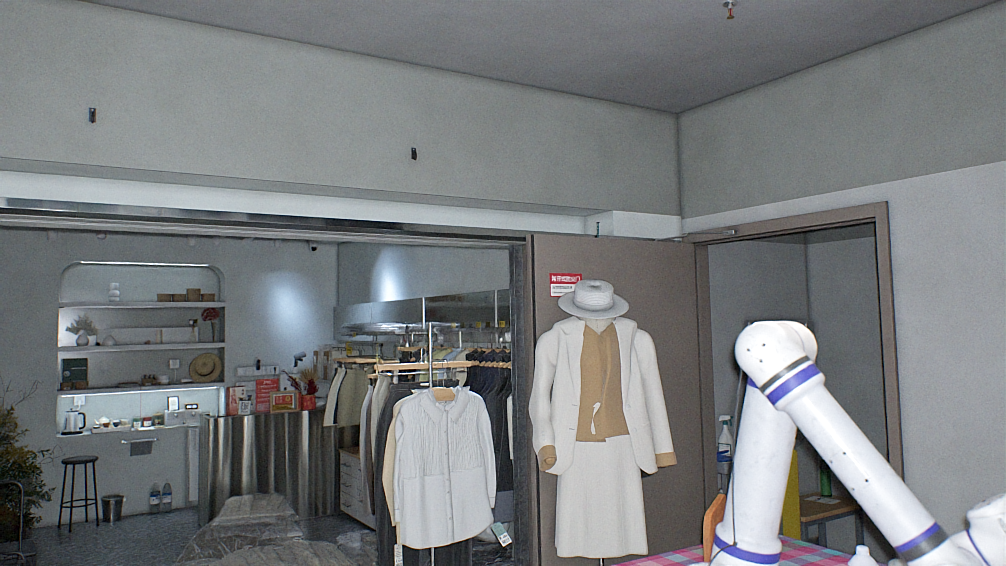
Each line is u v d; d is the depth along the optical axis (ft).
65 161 8.522
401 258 22.388
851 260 17.723
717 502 8.145
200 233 10.730
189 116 9.283
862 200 10.733
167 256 24.193
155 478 23.522
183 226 9.855
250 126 9.679
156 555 18.805
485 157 11.592
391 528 11.717
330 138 10.254
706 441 13.353
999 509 4.899
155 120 9.068
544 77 11.736
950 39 9.730
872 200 10.602
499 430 13.912
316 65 10.224
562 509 10.589
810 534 18.058
